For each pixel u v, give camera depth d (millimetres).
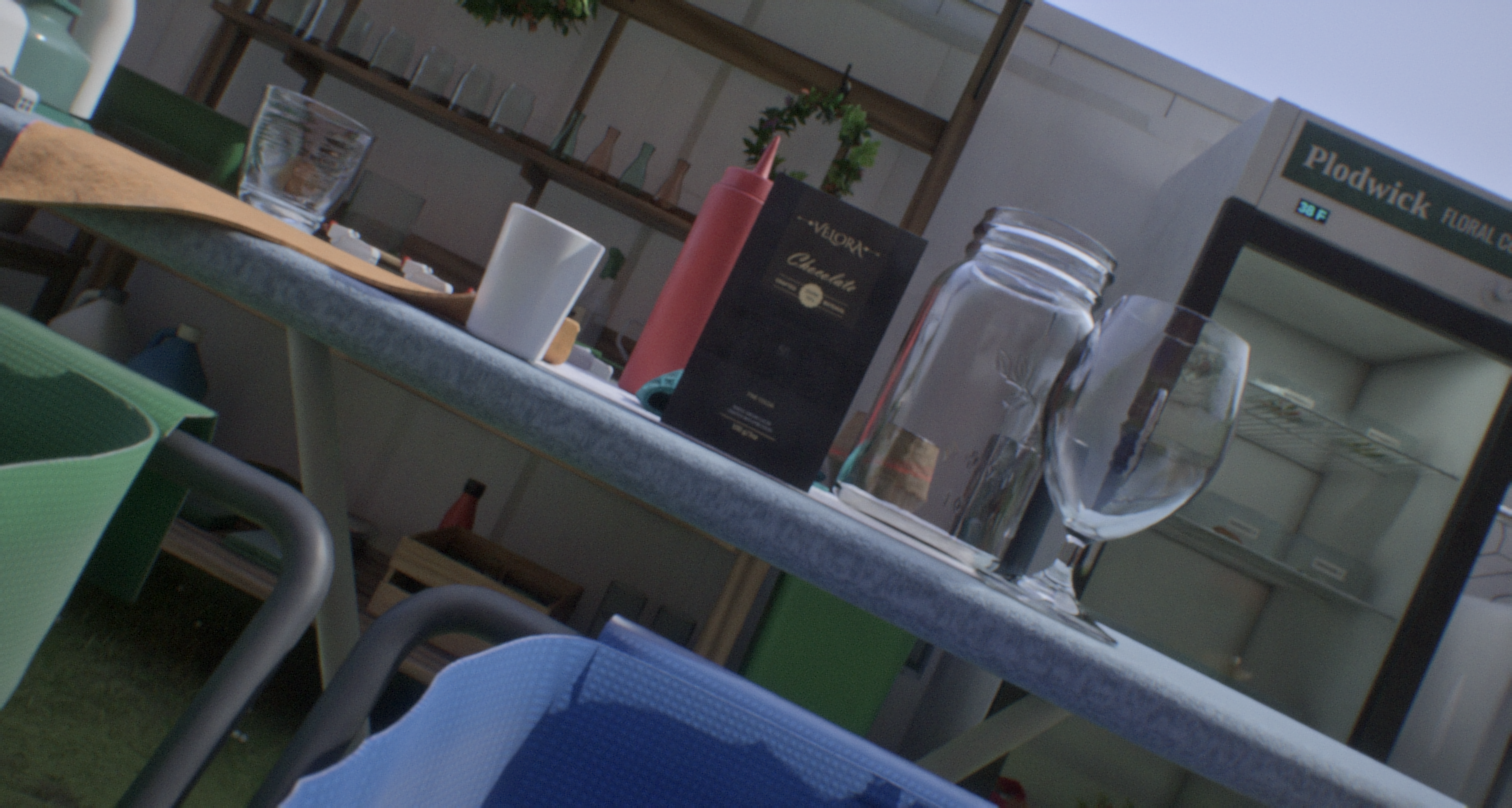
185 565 2558
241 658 379
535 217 474
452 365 447
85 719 1718
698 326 711
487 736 346
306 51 2395
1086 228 2562
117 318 2395
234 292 456
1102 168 2568
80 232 2540
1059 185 2566
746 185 718
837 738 391
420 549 2021
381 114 2661
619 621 408
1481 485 1789
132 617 2151
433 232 2632
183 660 2077
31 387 402
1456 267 1818
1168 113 2573
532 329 482
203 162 2039
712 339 506
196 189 528
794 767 378
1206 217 1939
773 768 378
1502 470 1789
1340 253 1827
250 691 378
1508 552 2464
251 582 1895
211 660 2117
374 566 2328
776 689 1829
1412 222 1827
